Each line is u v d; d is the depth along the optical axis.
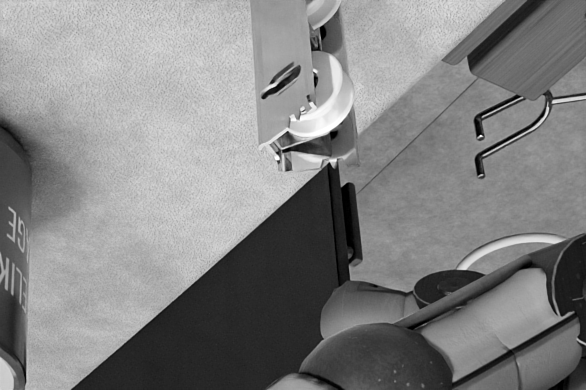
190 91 0.472
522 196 2.106
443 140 1.989
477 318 0.168
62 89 0.469
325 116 0.380
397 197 2.091
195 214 0.527
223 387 1.155
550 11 1.143
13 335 0.429
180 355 1.151
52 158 0.497
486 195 2.099
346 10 0.445
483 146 2.004
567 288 0.171
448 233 2.173
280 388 0.158
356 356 0.159
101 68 0.461
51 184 0.509
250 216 0.529
